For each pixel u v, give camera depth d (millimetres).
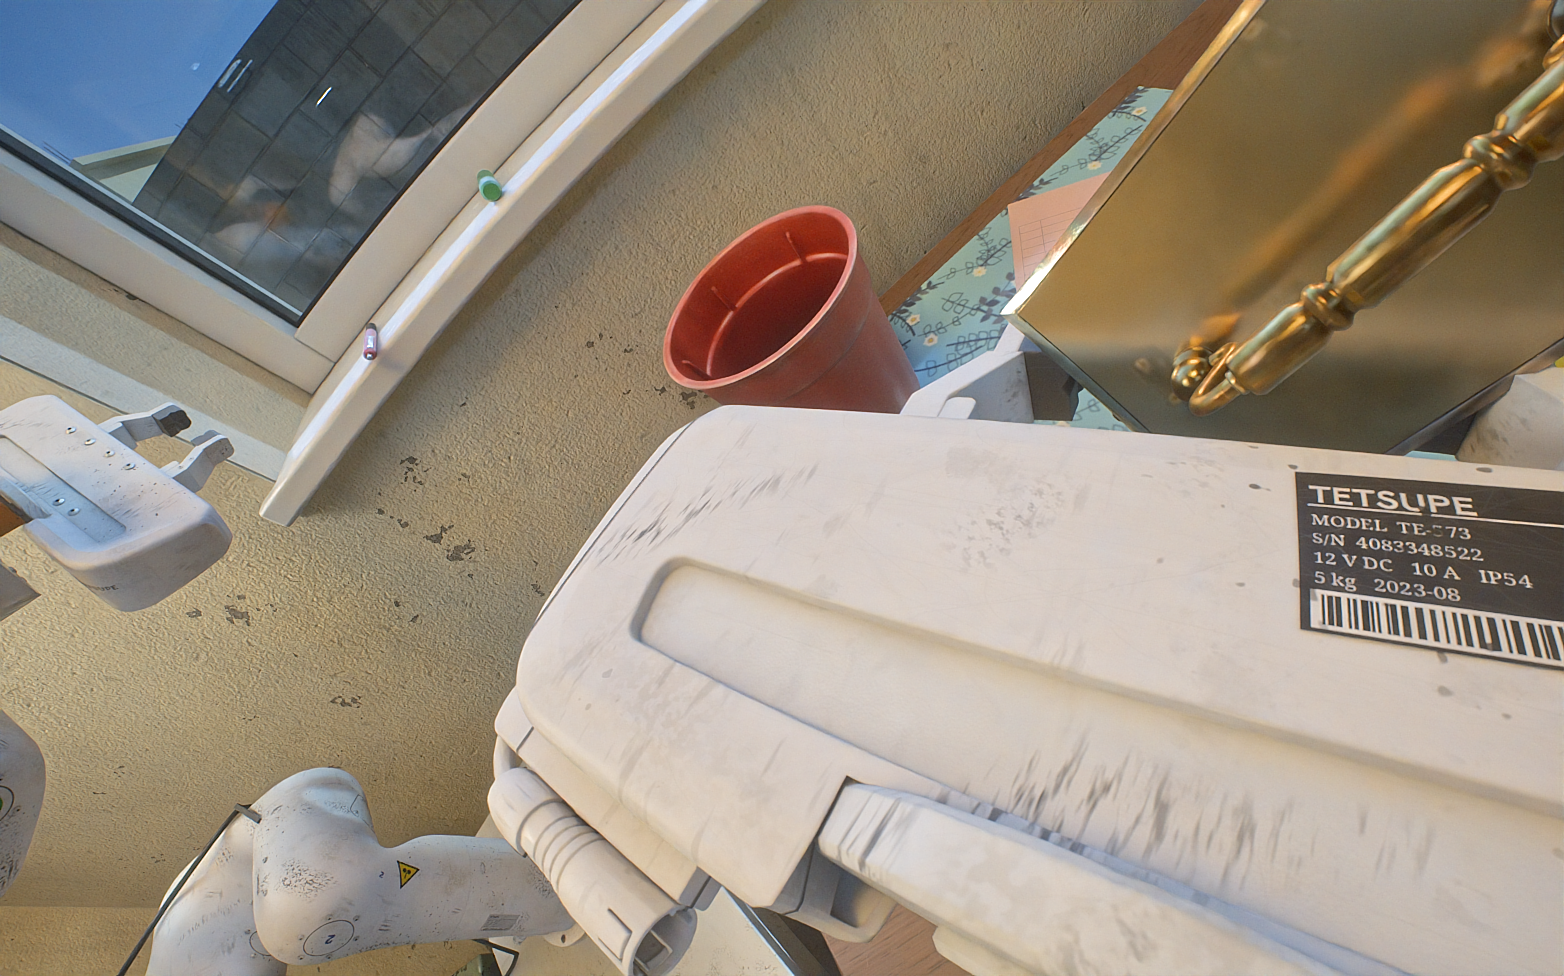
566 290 481
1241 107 68
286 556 497
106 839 579
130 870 624
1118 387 96
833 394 387
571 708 77
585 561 101
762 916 494
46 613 416
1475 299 61
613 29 505
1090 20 526
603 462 603
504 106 505
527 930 512
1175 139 74
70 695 465
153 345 435
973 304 485
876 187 549
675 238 496
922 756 57
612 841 75
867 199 553
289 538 489
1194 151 73
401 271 550
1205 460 64
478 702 732
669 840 61
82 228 403
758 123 465
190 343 474
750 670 74
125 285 440
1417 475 51
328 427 436
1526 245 56
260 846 397
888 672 66
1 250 362
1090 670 54
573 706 77
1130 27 549
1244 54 65
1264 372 59
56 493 279
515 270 452
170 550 284
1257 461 61
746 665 74
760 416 112
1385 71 57
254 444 464
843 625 73
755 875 53
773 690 70
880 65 475
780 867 52
